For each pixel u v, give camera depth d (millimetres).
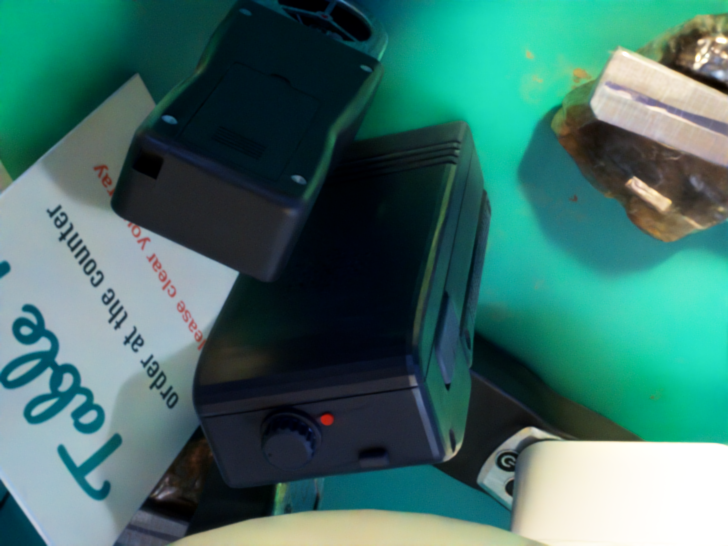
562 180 420
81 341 383
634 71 357
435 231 346
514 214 429
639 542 393
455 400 329
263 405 310
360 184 387
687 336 441
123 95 417
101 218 399
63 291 380
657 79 357
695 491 410
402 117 418
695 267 428
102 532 377
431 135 405
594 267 434
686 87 357
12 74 433
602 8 390
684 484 414
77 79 430
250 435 316
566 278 438
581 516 405
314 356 309
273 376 310
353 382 303
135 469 393
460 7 397
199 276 433
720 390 450
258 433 315
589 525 402
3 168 450
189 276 429
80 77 429
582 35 395
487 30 399
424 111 416
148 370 405
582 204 423
